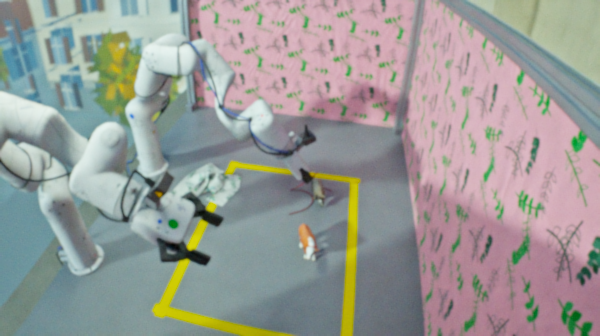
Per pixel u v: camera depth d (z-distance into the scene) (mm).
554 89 347
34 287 1766
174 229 609
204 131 1615
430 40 1205
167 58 926
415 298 931
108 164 587
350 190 1312
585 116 287
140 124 1194
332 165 1436
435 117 1073
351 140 1601
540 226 410
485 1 1623
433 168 1037
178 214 633
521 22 1522
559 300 331
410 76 1512
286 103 1744
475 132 716
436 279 842
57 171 834
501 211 546
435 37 1130
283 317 878
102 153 581
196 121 1690
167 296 903
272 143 1004
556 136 392
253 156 1465
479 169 673
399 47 1480
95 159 574
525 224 455
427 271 935
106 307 847
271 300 919
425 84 1252
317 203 1247
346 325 863
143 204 603
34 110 547
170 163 1402
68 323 784
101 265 962
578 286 303
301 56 1587
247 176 1355
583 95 288
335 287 962
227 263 1014
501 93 587
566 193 357
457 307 662
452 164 858
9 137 541
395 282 978
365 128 1698
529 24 1515
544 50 410
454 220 787
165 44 964
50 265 1922
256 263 1020
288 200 1253
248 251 1056
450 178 861
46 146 572
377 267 1023
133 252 1017
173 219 619
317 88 1669
